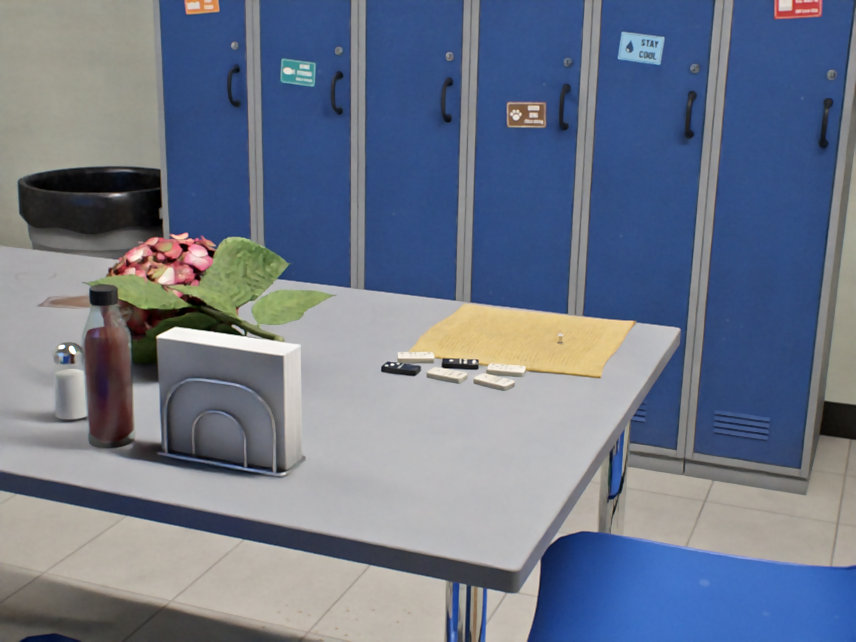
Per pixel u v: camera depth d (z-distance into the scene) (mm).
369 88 3145
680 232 2955
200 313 1483
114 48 3907
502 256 3135
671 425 3092
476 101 3053
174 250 1550
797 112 2788
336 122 3203
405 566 1105
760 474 3053
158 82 3362
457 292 3206
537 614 1591
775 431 3000
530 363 1599
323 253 3318
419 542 1111
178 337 1259
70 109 4027
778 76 2783
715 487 3062
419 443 1337
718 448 3064
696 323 3000
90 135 4026
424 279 3231
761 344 2956
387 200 3209
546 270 3103
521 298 3147
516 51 2983
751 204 2878
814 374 2930
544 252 3092
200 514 1173
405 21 3064
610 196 2994
